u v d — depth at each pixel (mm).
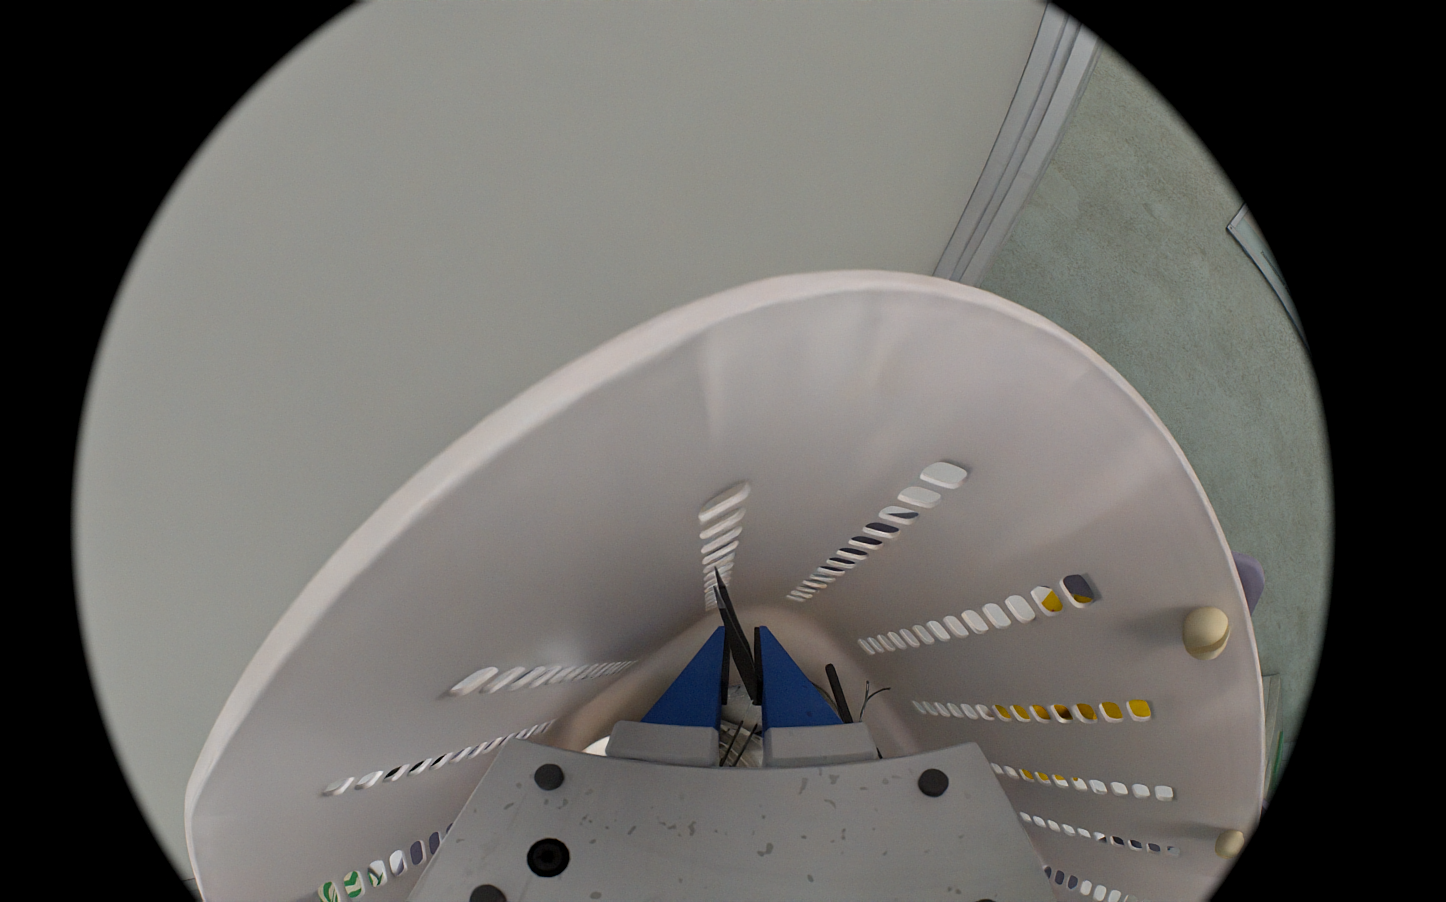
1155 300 254
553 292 73
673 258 88
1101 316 404
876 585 119
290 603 64
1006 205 135
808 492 71
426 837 68
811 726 75
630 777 56
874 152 84
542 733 147
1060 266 421
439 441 81
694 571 88
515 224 52
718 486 53
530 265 63
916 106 65
